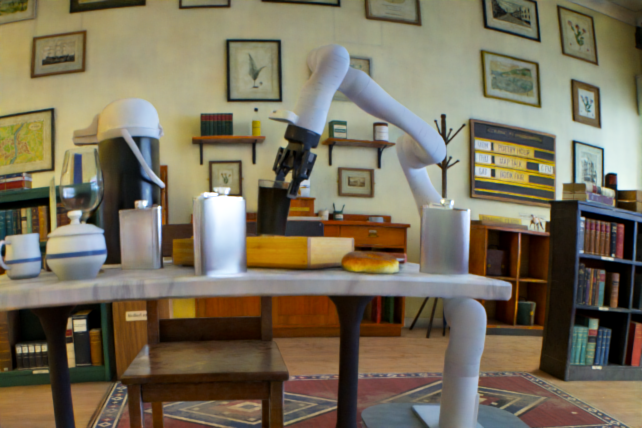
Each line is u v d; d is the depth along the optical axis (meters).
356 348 1.088
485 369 3.264
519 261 4.186
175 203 4.186
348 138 4.107
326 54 0.957
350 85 1.024
